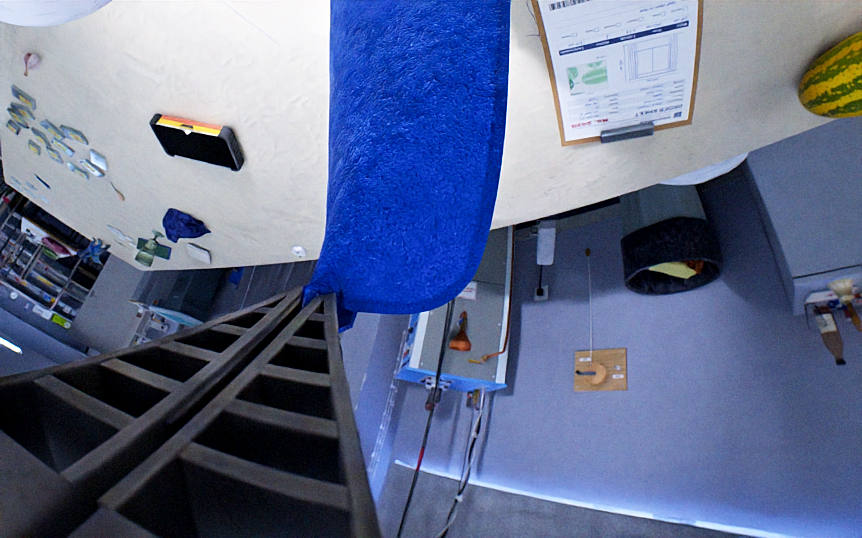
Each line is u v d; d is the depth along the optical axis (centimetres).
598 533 81.6
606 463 100.8
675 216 116.6
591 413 120.7
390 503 153.6
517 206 76.0
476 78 12.1
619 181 60.3
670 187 125.7
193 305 463.7
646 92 45.9
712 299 107.7
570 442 118.6
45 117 132.1
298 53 67.5
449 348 153.8
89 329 640.3
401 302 9.9
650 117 48.2
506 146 65.3
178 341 7.9
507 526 107.3
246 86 78.6
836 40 27.2
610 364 128.1
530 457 127.0
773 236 85.5
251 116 85.2
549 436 127.8
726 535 53.8
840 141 71.7
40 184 215.3
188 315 439.2
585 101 51.6
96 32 83.7
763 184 91.2
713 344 97.3
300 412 6.1
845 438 46.6
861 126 67.0
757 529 50.1
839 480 42.2
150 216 167.9
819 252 65.1
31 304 806.2
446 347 141.5
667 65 41.7
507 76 11.6
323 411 5.9
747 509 55.5
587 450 110.5
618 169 58.5
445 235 10.0
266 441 5.0
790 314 78.6
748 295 95.7
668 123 47.4
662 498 76.6
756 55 34.5
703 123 44.8
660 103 45.9
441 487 142.6
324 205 103.1
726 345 92.8
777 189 85.8
